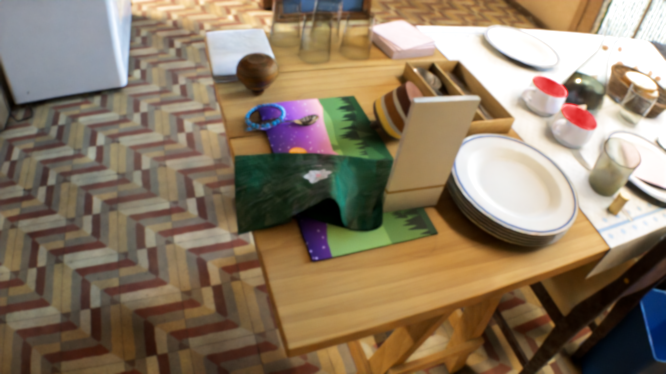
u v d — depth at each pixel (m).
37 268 1.316
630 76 1.061
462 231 0.675
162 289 1.346
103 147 1.749
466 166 0.712
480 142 0.764
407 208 0.685
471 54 1.110
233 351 1.241
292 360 1.248
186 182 1.674
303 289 0.570
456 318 1.191
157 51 2.324
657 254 0.708
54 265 1.336
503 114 0.881
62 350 1.148
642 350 1.021
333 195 0.613
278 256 0.600
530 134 0.888
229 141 0.763
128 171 1.675
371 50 1.045
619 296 0.808
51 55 1.729
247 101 0.836
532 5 3.415
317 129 0.796
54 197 1.531
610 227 0.725
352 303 0.564
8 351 1.106
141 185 1.633
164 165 1.721
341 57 1.000
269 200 0.648
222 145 1.845
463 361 1.209
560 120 0.842
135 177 1.657
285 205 0.633
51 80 1.815
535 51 1.191
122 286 1.330
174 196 1.617
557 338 0.999
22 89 1.781
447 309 0.594
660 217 0.767
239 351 1.244
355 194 0.690
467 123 0.577
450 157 0.621
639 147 0.900
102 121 1.863
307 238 0.623
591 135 0.848
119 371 1.142
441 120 0.558
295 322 0.535
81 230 1.450
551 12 3.234
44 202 1.508
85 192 1.570
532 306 1.476
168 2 2.794
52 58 1.741
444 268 0.621
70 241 1.411
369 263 0.612
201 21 2.628
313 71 0.941
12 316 1.184
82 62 1.818
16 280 1.270
